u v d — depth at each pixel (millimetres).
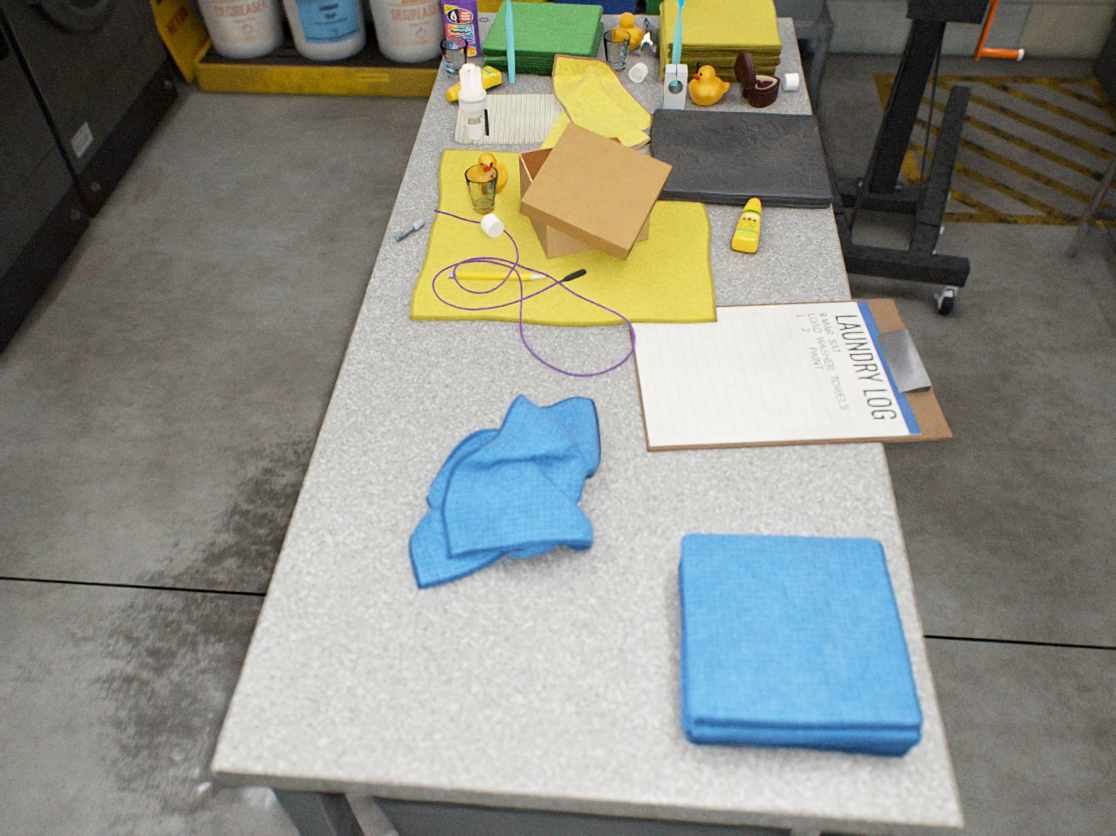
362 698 857
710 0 1659
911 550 2021
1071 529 2051
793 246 1298
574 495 970
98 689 1836
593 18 1688
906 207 2668
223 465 2218
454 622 908
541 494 930
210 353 2482
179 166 3096
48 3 2551
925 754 812
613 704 848
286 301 2620
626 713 842
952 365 2401
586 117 1521
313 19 3247
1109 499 2104
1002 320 2513
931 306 2557
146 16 3138
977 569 1986
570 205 1223
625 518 989
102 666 1869
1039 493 2119
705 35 1568
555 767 810
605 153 1266
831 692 798
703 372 1127
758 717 787
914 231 2505
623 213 1227
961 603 1931
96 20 2770
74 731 1778
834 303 1208
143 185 3024
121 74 3004
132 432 2295
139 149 3154
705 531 975
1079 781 1681
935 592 1950
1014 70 3430
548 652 885
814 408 1084
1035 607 1922
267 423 2307
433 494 988
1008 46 3470
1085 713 1766
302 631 904
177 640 1906
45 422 2323
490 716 843
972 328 2494
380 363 1155
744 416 1078
